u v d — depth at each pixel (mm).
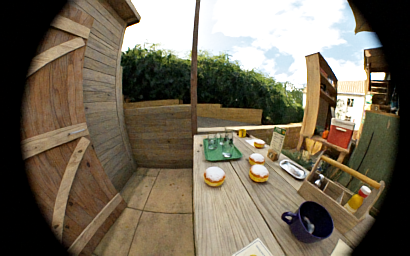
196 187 330
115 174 710
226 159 510
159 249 287
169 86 2975
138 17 540
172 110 1167
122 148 935
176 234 453
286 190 258
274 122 5708
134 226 404
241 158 544
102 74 521
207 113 3362
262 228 146
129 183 899
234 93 4078
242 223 176
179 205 771
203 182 359
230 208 234
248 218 189
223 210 228
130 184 893
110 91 696
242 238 131
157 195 848
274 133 504
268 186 304
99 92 536
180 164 1409
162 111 1145
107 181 452
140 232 374
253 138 885
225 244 120
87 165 306
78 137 258
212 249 108
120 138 915
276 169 402
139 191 833
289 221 125
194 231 506
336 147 432
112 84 708
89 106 435
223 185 341
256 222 170
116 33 472
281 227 129
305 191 194
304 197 189
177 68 2852
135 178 1029
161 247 308
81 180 224
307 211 122
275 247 82
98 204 283
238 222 181
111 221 314
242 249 100
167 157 1335
